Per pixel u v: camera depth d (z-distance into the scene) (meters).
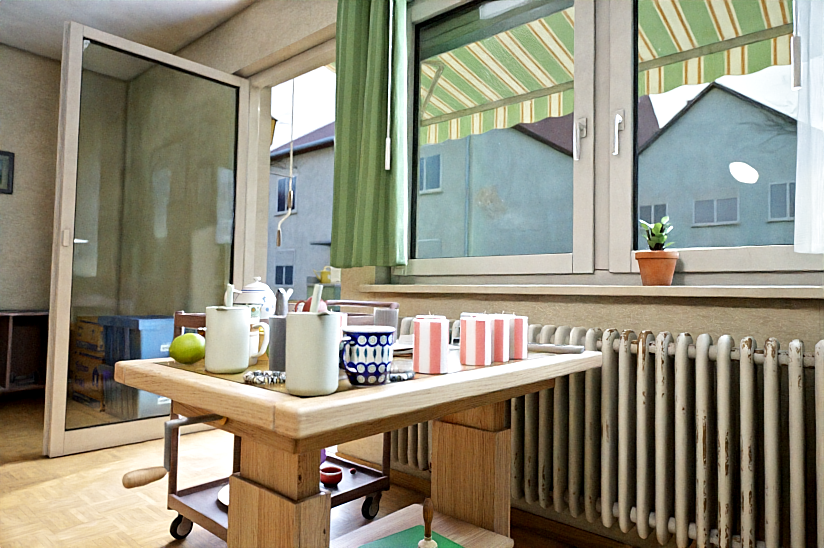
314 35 2.785
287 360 0.766
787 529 1.350
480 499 1.433
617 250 1.743
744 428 1.295
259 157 3.433
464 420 1.497
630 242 1.718
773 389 1.263
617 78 1.769
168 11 3.269
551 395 1.680
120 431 2.684
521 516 1.830
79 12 3.302
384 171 2.110
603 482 1.515
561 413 1.619
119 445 2.706
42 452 2.566
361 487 1.803
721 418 1.328
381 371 0.840
